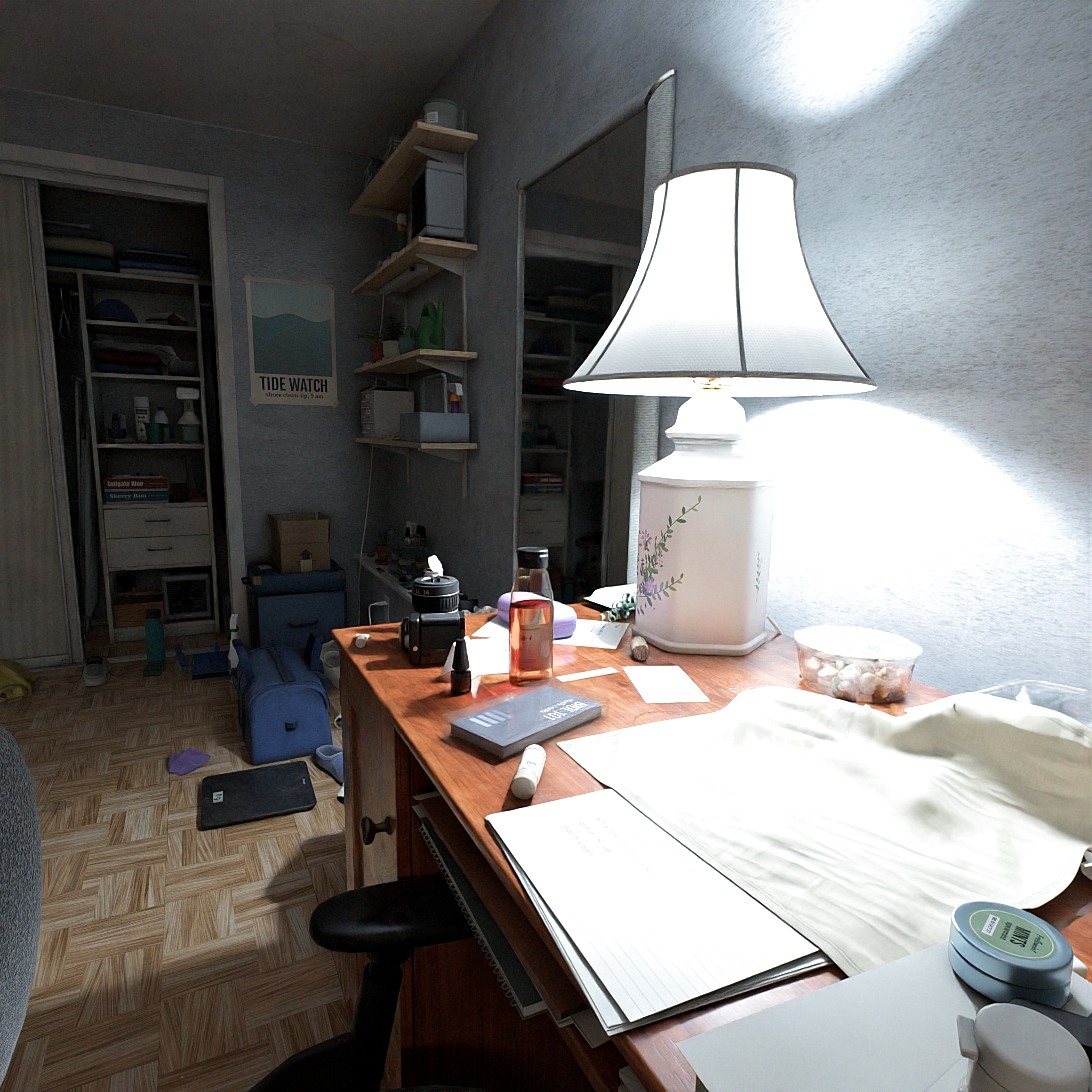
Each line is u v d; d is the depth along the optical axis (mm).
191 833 1846
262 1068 1175
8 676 2688
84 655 3239
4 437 2867
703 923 438
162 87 2666
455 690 821
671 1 1389
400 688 838
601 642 1035
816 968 407
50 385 2908
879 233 1012
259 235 3128
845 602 1104
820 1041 322
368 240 3334
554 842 522
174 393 3731
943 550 955
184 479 3816
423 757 665
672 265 902
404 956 721
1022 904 456
